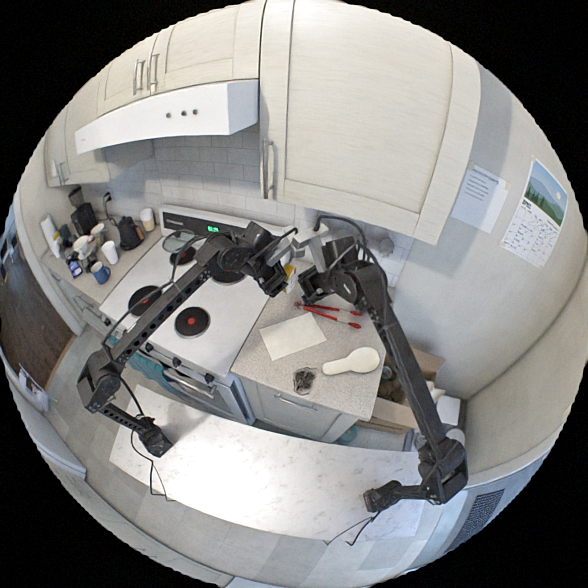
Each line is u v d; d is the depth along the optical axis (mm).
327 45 346
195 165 1057
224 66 434
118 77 446
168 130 487
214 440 863
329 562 923
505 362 1236
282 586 704
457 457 349
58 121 574
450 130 398
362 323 1052
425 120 414
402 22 193
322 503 722
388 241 997
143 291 1107
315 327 1030
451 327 1231
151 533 909
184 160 1051
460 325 1195
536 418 735
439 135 425
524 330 1013
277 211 1114
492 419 1214
